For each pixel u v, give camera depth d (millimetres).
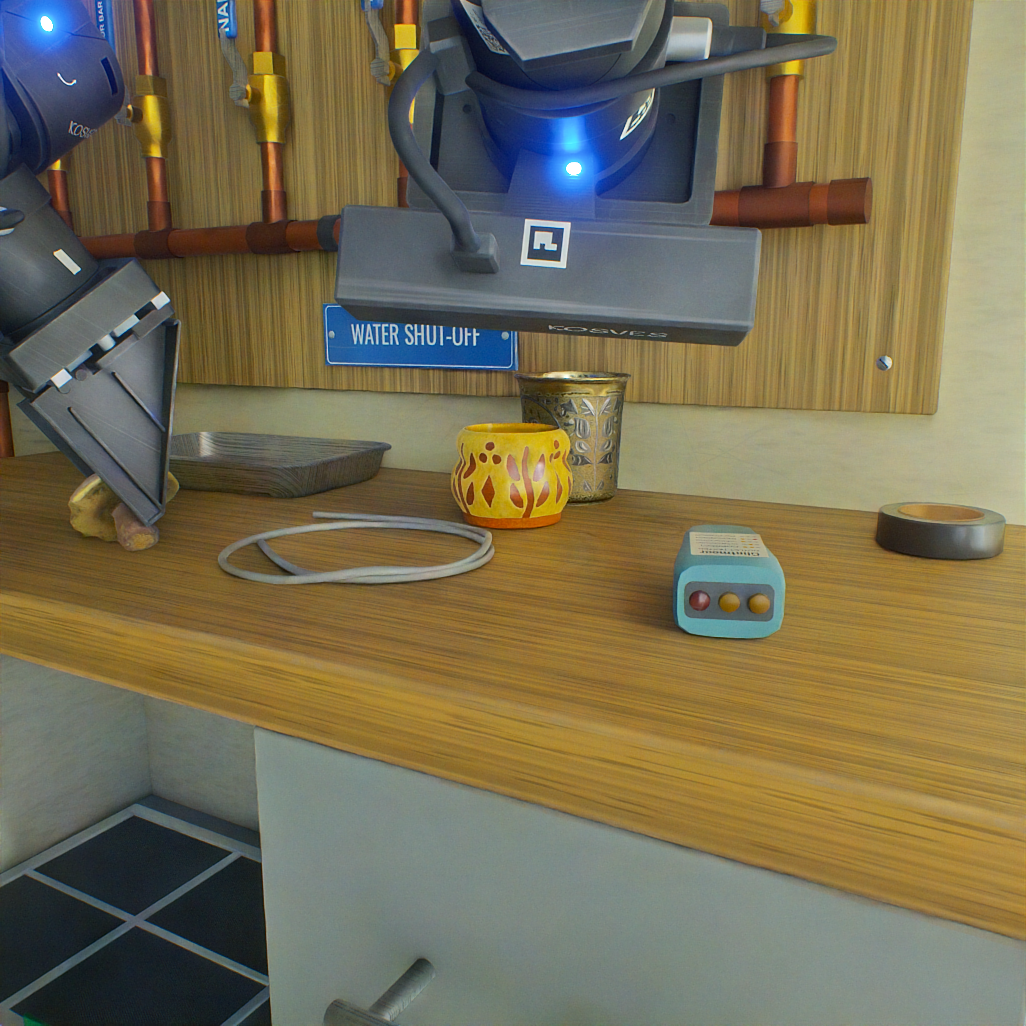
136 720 947
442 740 303
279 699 337
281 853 382
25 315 418
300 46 728
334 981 380
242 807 907
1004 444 552
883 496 591
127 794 947
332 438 806
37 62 415
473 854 331
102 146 856
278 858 383
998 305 541
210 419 875
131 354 448
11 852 841
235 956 715
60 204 845
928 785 237
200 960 710
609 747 272
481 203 307
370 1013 323
